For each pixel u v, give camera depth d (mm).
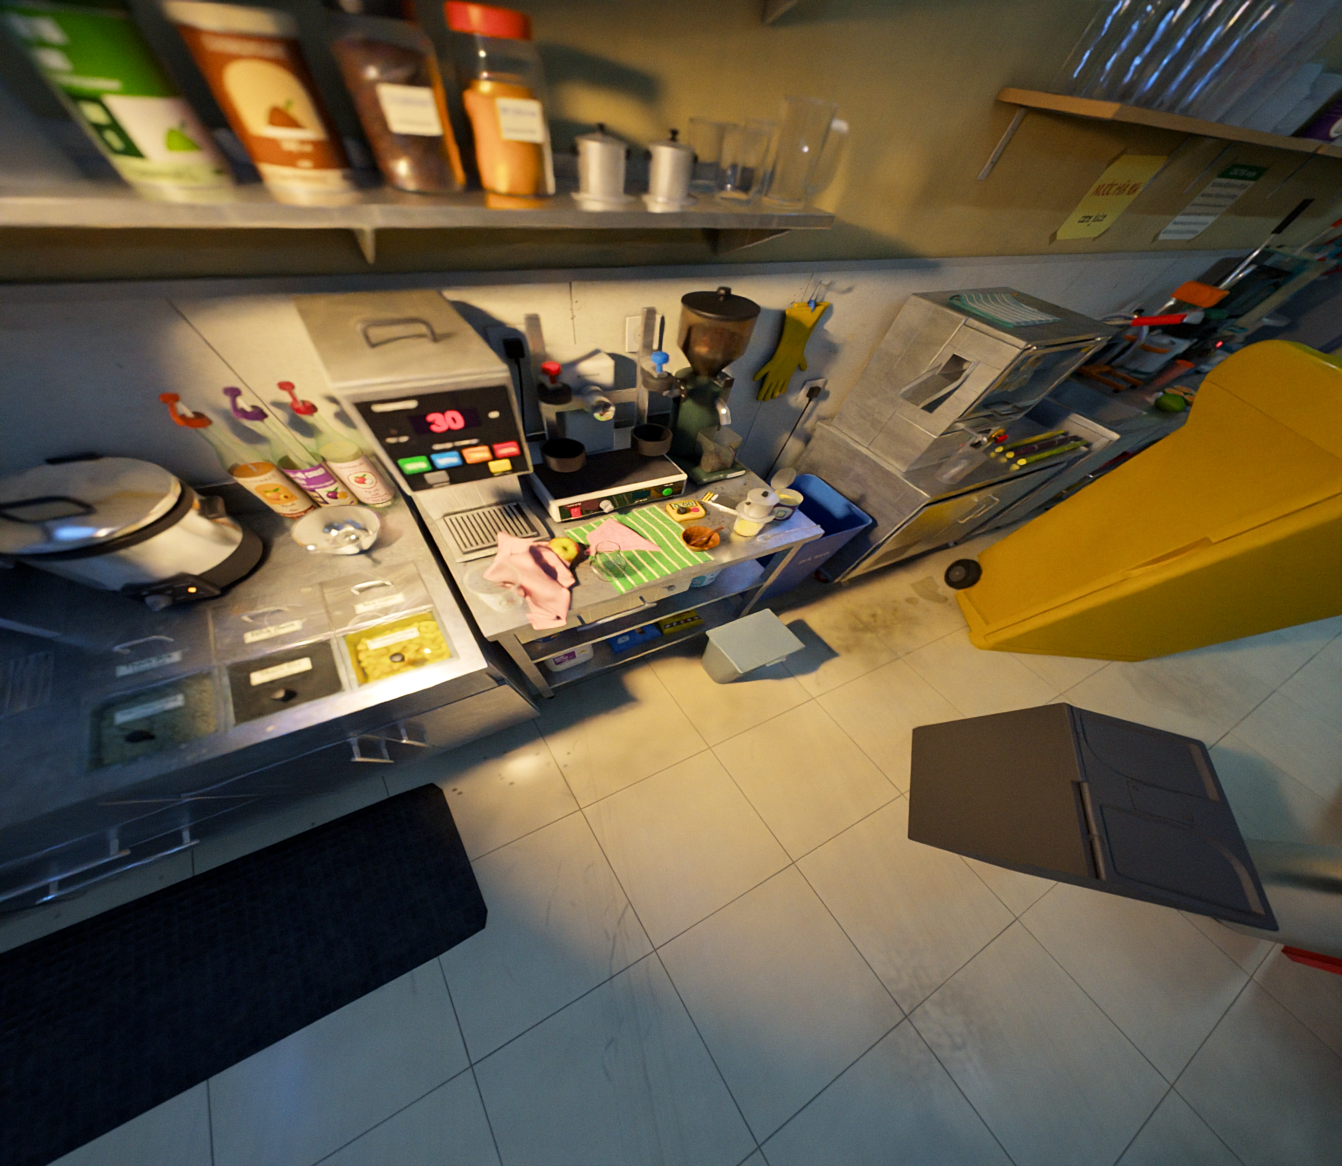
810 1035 1080
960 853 1299
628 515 1026
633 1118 967
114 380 639
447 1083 971
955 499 1413
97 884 1012
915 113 772
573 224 550
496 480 885
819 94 689
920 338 1131
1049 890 1337
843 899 1265
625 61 570
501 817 1306
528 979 1091
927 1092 1039
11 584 677
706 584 1249
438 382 524
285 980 1041
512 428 627
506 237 688
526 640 944
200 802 799
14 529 571
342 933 1104
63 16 332
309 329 550
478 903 1169
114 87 367
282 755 761
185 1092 926
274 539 876
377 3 385
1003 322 1008
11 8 326
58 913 1077
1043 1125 1026
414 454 598
